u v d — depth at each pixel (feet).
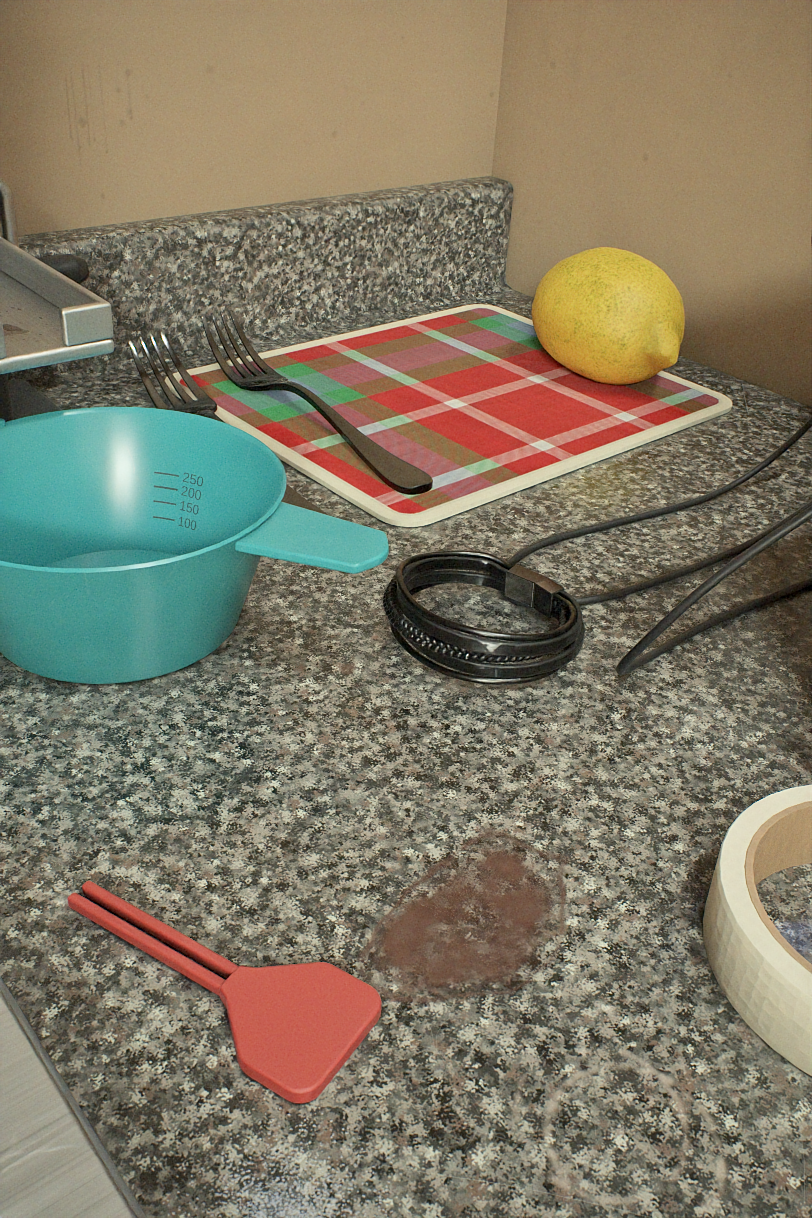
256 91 2.185
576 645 1.387
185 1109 0.884
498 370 2.218
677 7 2.143
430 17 2.353
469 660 1.344
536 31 2.417
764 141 2.086
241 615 1.466
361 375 2.158
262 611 1.477
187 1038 0.937
